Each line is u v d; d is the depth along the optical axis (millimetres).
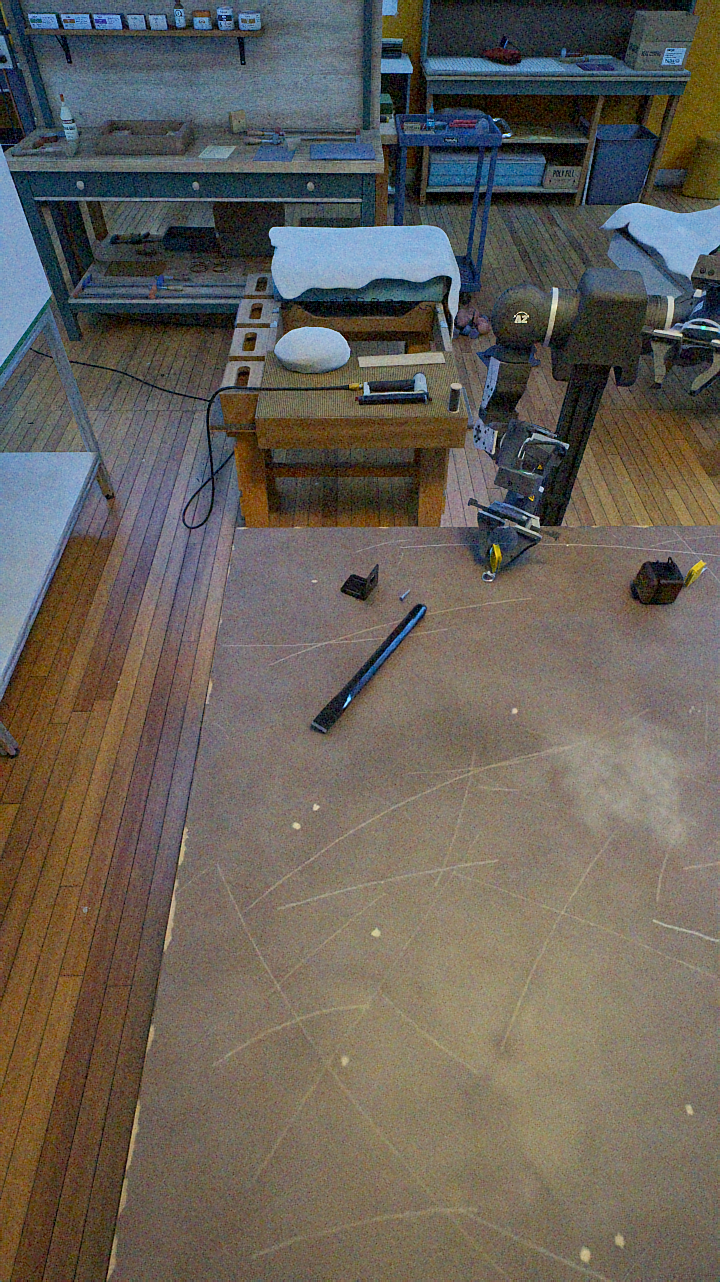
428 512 2426
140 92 3274
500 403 1269
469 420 2196
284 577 1161
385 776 903
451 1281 577
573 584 1155
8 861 1698
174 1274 578
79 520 2611
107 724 1977
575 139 4903
